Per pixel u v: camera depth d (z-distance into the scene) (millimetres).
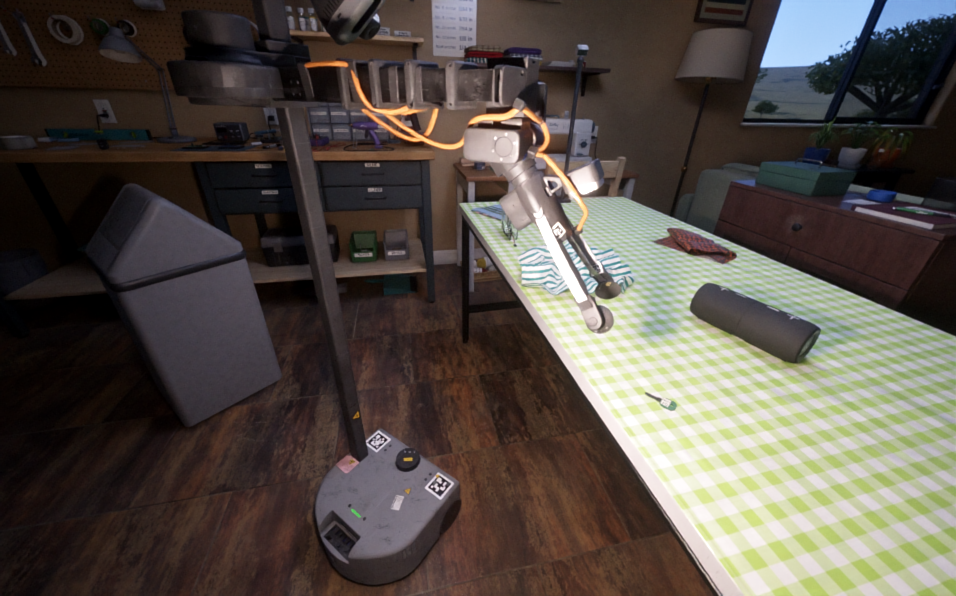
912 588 351
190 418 1360
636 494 1194
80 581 947
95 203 2149
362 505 980
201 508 1120
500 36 2191
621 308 813
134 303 1127
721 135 2807
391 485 1033
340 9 559
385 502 989
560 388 1624
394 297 2318
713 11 2363
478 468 1264
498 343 1911
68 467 1230
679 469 459
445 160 2458
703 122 2726
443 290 2418
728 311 703
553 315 779
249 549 1023
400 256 2273
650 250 1135
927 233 1035
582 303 480
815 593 346
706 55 2189
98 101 1935
